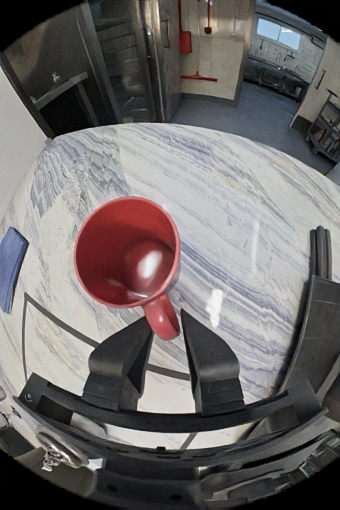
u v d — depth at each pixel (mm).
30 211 231
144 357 89
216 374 51
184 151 241
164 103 1048
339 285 134
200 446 104
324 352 111
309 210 205
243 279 182
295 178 224
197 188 218
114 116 641
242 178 222
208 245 195
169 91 969
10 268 184
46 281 190
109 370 52
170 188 220
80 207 220
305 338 123
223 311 174
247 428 112
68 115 575
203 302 178
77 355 160
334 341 112
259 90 1905
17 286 189
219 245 195
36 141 257
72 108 527
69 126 673
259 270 184
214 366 53
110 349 63
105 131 279
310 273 174
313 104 773
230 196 213
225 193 215
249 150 242
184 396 143
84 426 85
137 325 94
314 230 182
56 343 164
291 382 107
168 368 157
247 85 1975
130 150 249
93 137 277
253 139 1249
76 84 305
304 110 959
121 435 114
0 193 208
